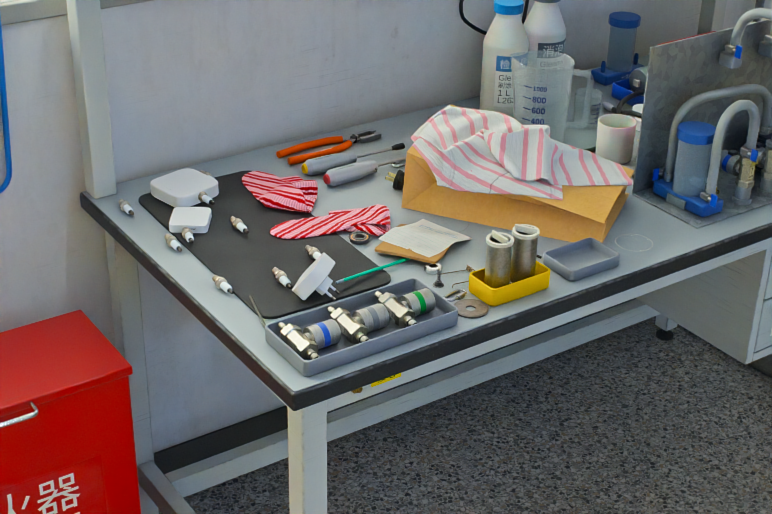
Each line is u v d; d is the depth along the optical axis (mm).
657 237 2015
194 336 2449
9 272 2165
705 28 2807
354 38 2375
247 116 2311
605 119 2279
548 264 1914
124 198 2099
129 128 2183
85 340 2035
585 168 2073
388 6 2389
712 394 2957
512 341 1878
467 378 2662
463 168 2014
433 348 1730
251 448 2406
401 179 2129
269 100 2324
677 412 2891
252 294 1824
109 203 2082
